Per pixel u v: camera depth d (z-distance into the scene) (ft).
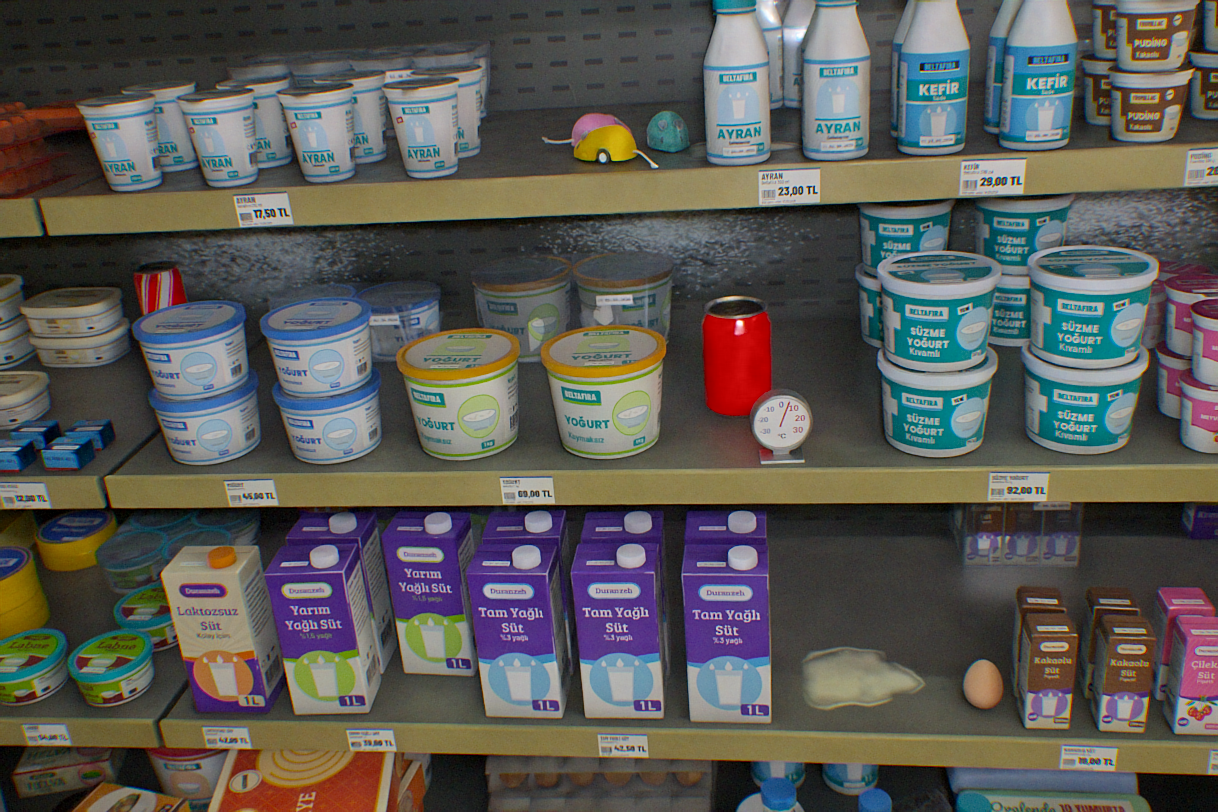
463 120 3.898
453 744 4.288
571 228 5.065
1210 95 3.574
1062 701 3.987
